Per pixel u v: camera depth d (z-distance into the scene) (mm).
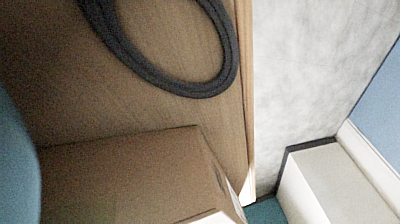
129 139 136
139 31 94
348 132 1677
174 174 128
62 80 96
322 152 1657
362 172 1668
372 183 1593
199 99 144
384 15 867
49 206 99
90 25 81
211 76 133
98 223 99
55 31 81
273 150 1481
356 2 740
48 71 90
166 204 114
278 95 973
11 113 53
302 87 1012
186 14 97
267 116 1077
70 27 82
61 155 117
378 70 1227
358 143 1601
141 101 124
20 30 76
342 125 1724
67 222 96
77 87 101
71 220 97
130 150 131
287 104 1074
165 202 115
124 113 125
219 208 122
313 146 1660
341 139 1802
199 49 114
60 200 102
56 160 114
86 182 111
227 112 170
